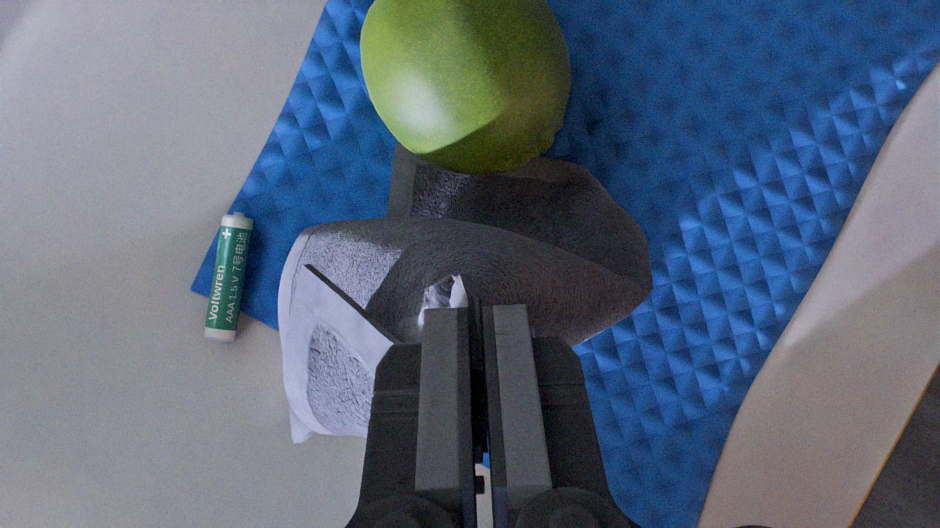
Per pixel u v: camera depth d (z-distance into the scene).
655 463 0.270
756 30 0.274
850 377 0.274
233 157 0.266
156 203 0.264
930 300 0.276
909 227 0.276
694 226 0.272
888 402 0.275
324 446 0.266
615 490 0.269
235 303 0.256
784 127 0.274
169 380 0.264
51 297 0.263
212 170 0.265
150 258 0.264
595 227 0.255
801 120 0.274
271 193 0.265
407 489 0.089
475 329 0.112
